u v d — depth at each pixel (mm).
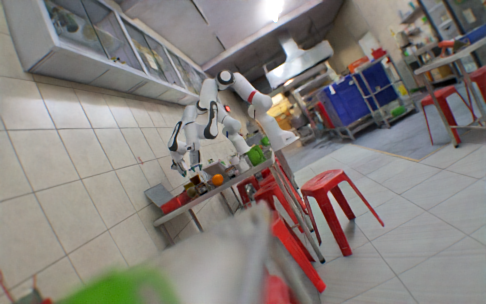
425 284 1037
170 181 2271
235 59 8082
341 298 1252
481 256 980
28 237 910
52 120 1333
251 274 339
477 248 1034
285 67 7923
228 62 8003
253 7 5442
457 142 2150
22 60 1264
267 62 10021
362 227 1795
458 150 2032
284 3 6026
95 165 1495
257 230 486
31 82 1297
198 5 4336
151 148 2253
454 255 1085
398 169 2400
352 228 1857
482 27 1711
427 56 1956
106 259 1224
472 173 1603
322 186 1624
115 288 229
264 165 1603
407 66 5582
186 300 355
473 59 3604
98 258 1182
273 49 9213
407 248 1327
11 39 1265
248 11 5502
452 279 973
